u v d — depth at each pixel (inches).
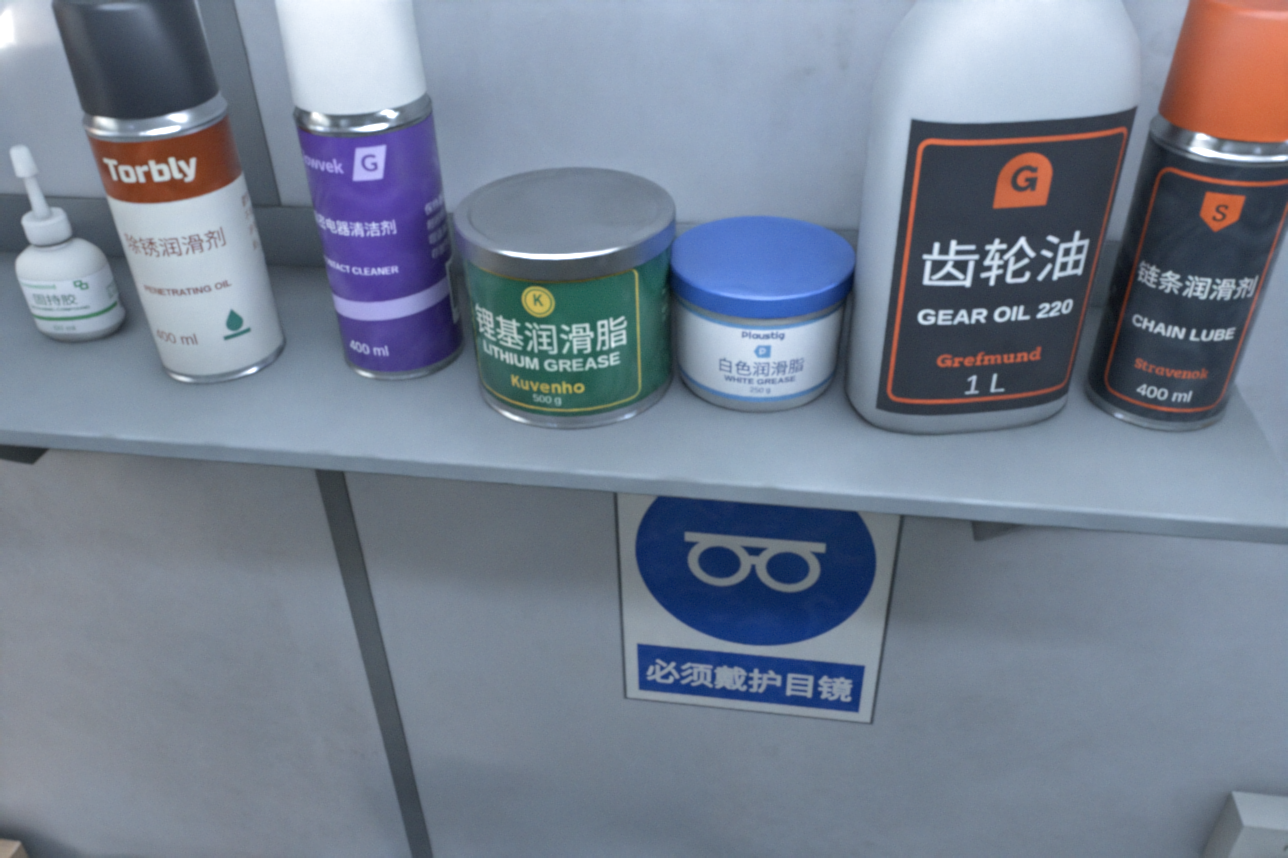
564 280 19.12
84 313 23.81
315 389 22.44
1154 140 18.52
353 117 19.50
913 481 19.39
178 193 20.38
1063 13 16.27
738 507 29.82
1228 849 33.25
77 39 18.82
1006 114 16.87
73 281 23.36
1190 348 19.42
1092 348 23.08
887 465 19.81
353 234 20.73
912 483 19.35
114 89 19.20
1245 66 16.76
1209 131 17.49
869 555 30.08
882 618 31.37
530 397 20.72
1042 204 17.83
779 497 19.49
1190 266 18.63
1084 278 18.98
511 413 21.26
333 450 20.61
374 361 22.42
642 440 20.64
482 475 20.28
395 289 21.44
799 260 20.88
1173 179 18.21
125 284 26.69
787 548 30.40
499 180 21.72
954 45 16.51
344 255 21.10
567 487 20.13
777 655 32.92
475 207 20.73
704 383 21.38
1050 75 16.63
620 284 19.50
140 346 24.10
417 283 21.58
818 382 21.32
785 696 33.92
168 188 20.26
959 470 19.63
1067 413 21.07
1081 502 18.79
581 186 21.48
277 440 20.93
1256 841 32.61
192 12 19.63
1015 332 19.23
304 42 18.84
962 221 17.89
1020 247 18.24
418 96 20.09
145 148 19.77
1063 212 17.98
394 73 19.40
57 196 27.42
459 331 23.23
